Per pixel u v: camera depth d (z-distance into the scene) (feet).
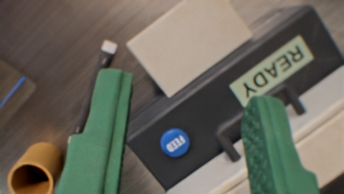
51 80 1.246
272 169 0.345
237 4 1.139
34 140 1.329
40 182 1.345
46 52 1.208
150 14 1.159
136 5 1.148
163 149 1.032
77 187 0.300
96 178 0.307
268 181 0.345
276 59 0.944
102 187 0.303
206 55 1.033
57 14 1.159
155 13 1.157
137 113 1.212
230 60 0.959
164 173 1.077
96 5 1.149
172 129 1.018
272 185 0.339
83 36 1.188
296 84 0.970
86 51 1.208
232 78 0.969
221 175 0.933
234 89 0.979
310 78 0.962
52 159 1.241
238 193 0.902
